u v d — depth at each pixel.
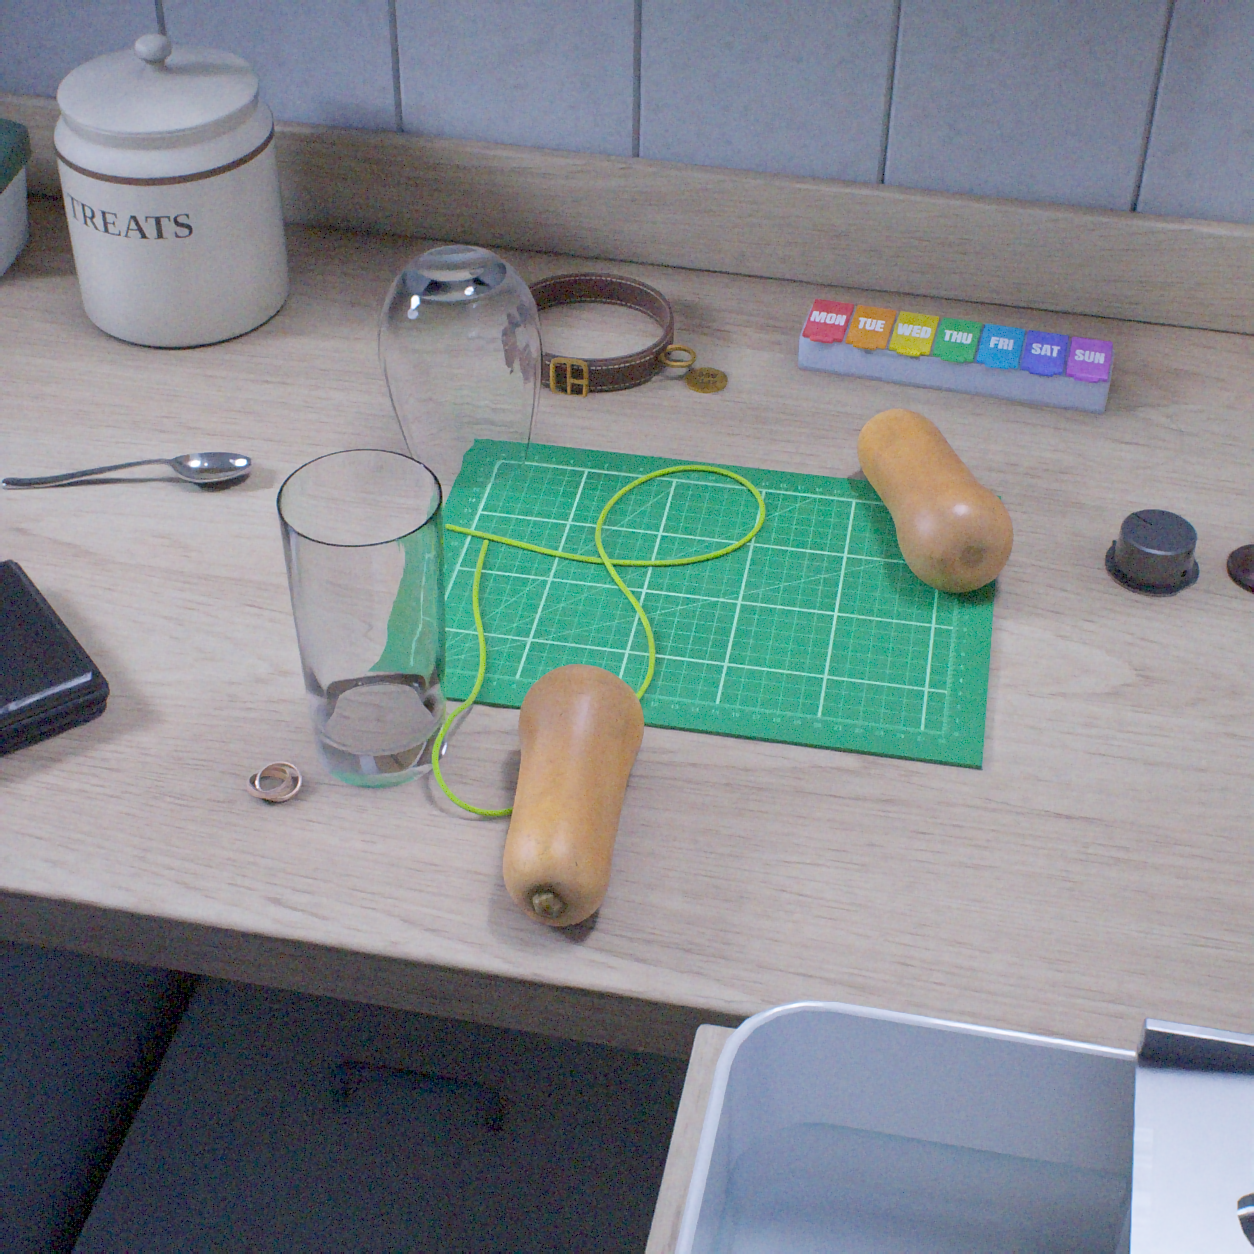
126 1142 1.422
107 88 1.206
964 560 1.061
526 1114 1.444
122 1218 1.375
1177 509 1.154
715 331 1.290
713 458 1.186
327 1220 1.376
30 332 1.281
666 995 0.884
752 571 1.102
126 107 1.192
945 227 1.290
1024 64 1.228
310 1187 1.396
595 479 1.164
